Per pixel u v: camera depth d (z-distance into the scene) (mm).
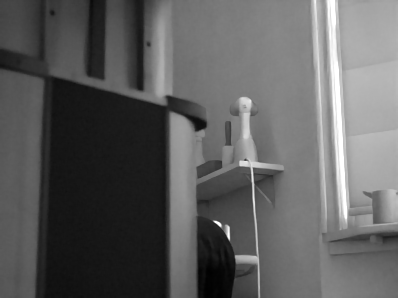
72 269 665
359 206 2764
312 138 2889
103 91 724
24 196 647
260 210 3162
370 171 2770
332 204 2775
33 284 637
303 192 2905
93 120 710
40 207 655
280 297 2968
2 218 631
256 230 2900
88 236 682
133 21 784
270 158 3136
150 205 735
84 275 671
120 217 709
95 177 699
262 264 3106
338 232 2702
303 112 2960
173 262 741
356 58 2892
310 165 2883
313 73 2914
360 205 2762
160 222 740
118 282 694
